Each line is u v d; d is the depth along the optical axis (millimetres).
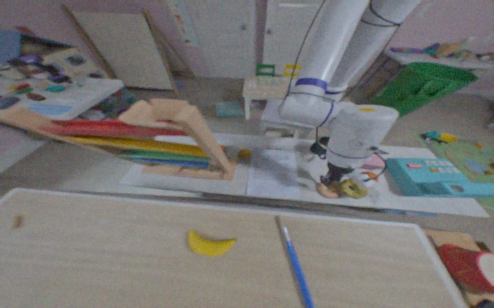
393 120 228
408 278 219
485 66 1593
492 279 484
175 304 194
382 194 516
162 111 214
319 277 216
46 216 260
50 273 211
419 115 2011
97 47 1712
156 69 1854
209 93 2244
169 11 1729
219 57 2248
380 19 402
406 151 659
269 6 1478
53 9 1420
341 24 311
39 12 1339
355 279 216
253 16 1695
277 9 1514
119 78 1974
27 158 1347
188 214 270
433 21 1608
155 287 204
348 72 586
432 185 450
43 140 1463
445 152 1540
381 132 243
